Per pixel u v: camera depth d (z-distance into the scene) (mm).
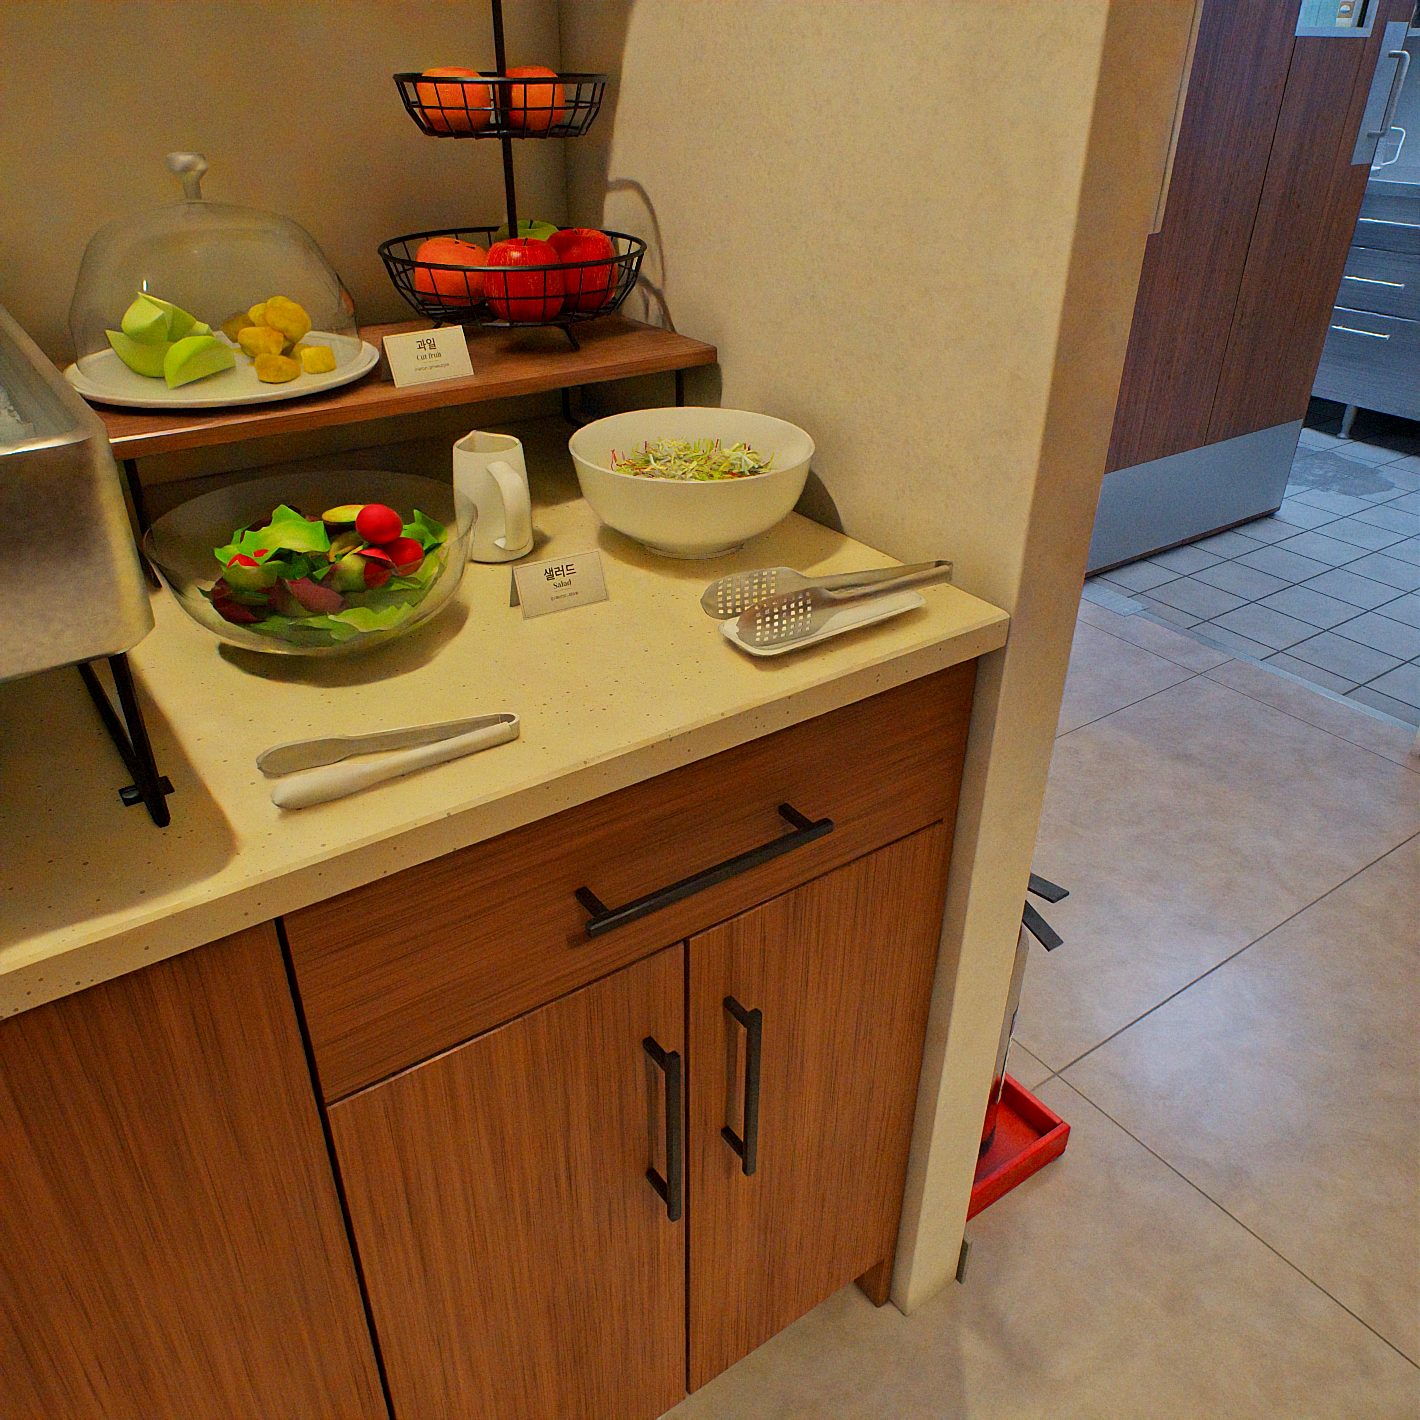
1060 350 777
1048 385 787
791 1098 1019
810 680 774
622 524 906
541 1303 927
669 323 1135
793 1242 1132
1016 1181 1451
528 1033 787
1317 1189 1462
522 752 692
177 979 612
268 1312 753
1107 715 2484
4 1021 566
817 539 991
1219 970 1806
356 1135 734
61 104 942
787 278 974
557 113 1017
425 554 820
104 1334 682
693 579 915
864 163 866
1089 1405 1228
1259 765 2319
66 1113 607
